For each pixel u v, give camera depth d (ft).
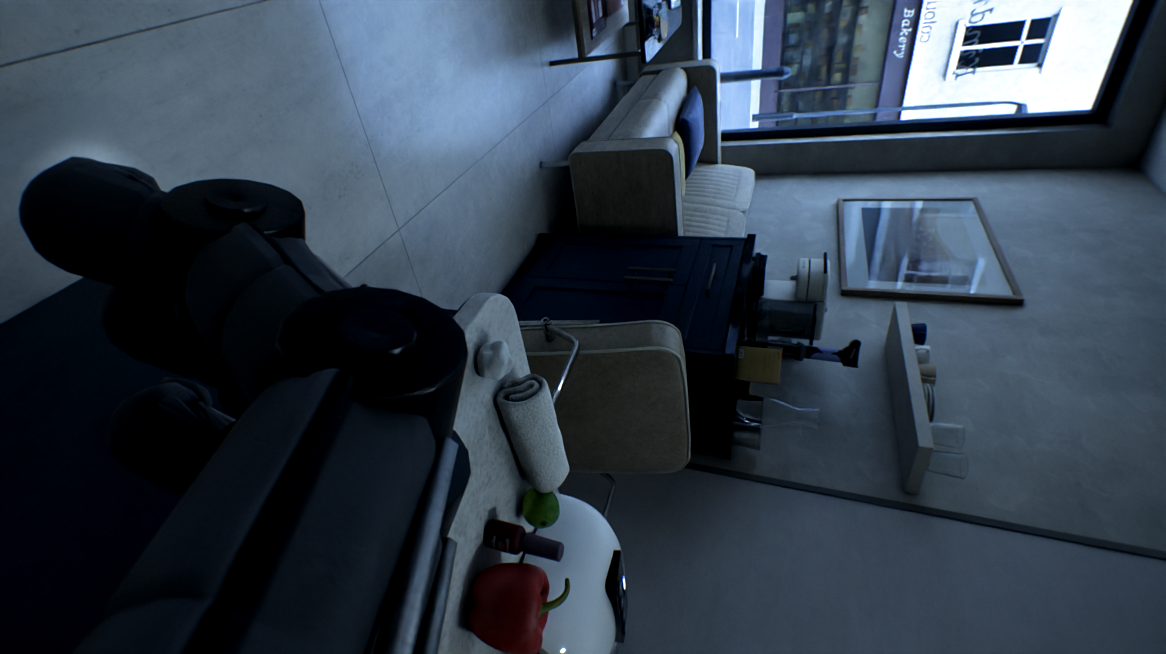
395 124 5.004
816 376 6.747
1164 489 4.903
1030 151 9.611
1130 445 5.291
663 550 5.312
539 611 1.705
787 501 5.484
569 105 8.752
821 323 6.536
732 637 4.588
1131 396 5.717
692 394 5.630
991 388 6.124
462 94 5.954
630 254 7.066
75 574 1.213
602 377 3.714
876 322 7.320
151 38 3.076
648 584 5.074
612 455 4.373
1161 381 5.794
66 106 2.746
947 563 4.742
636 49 11.045
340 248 4.517
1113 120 8.973
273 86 3.813
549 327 3.628
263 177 3.803
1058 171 9.511
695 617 4.768
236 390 0.196
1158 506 4.797
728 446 5.839
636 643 4.688
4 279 2.584
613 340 3.595
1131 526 4.707
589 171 7.505
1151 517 4.736
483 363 1.605
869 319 7.392
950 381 6.307
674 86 9.262
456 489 0.166
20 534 1.343
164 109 3.171
